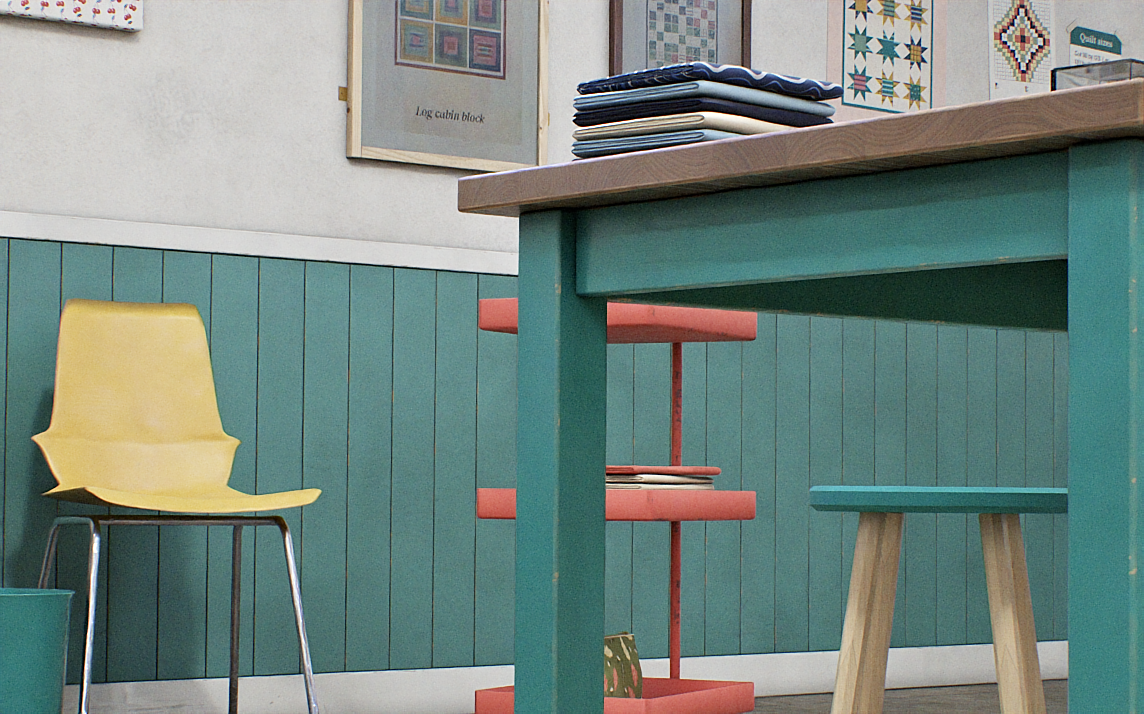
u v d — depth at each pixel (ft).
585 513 7.648
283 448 17.295
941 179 6.525
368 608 17.693
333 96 17.658
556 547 7.579
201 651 16.858
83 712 14.220
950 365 21.416
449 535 18.141
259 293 17.211
